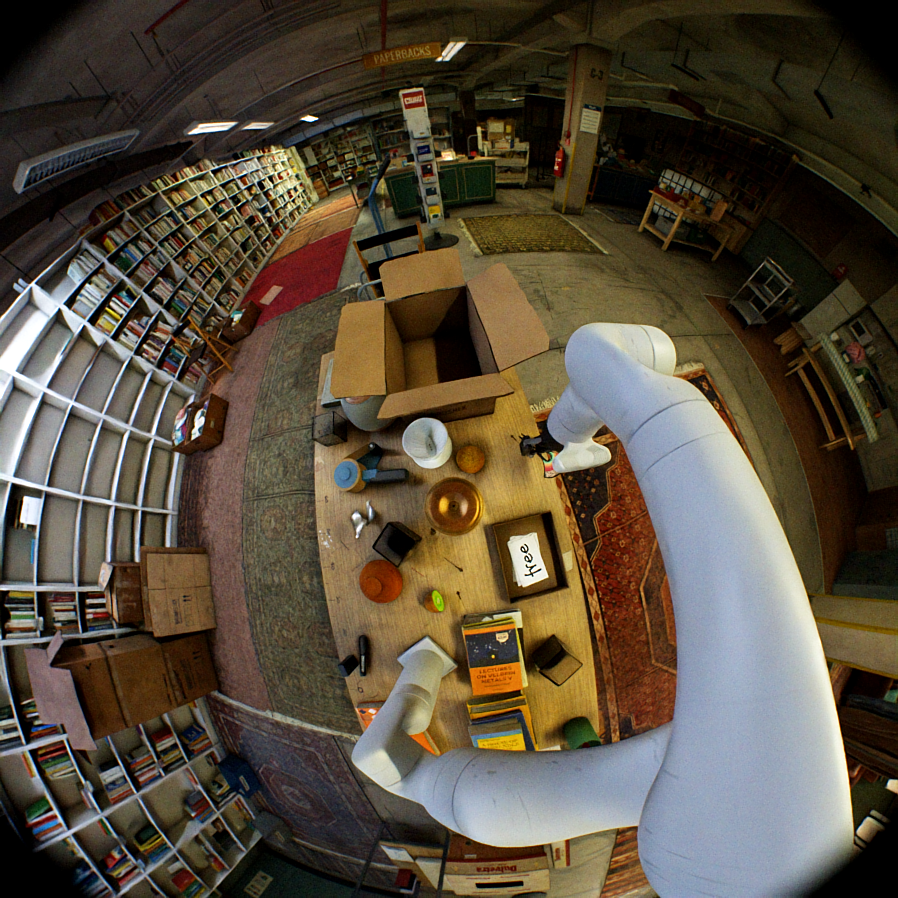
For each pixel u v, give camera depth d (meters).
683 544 0.071
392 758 0.136
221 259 2.203
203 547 1.365
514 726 0.274
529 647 0.421
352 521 0.576
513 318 0.452
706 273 1.823
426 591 0.503
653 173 1.875
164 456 1.604
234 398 1.885
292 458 1.523
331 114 2.400
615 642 0.864
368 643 0.464
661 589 0.915
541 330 0.407
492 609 0.469
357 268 2.355
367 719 0.351
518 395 0.648
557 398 1.418
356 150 4.651
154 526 1.299
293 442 1.569
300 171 4.011
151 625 0.628
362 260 1.125
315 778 0.559
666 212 2.208
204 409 1.635
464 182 2.373
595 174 2.231
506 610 0.462
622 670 0.781
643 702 0.643
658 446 0.099
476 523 0.419
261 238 3.158
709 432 0.077
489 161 2.046
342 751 0.715
